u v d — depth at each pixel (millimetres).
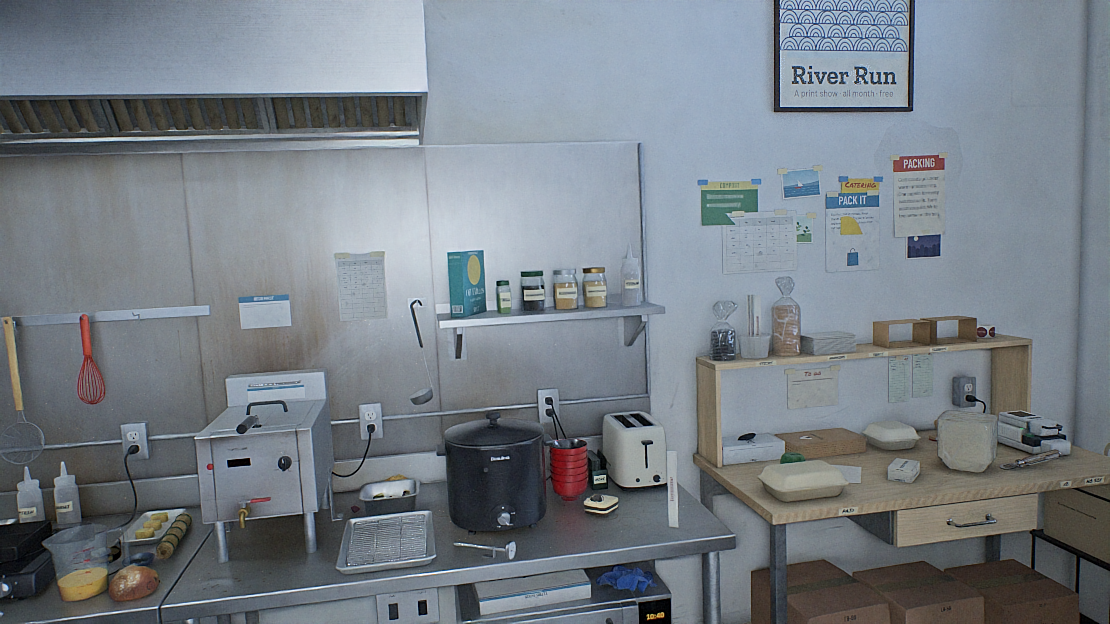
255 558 1901
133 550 1988
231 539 2034
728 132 2531
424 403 2358
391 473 2412
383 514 2135
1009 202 2761
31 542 1867
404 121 2218
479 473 1952
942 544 2855
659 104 2477
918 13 2618
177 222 2231
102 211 2190
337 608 2443
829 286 2659
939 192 2701
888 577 2507
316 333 2338
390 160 2328
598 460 2295
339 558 1823
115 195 2192
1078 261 2843
